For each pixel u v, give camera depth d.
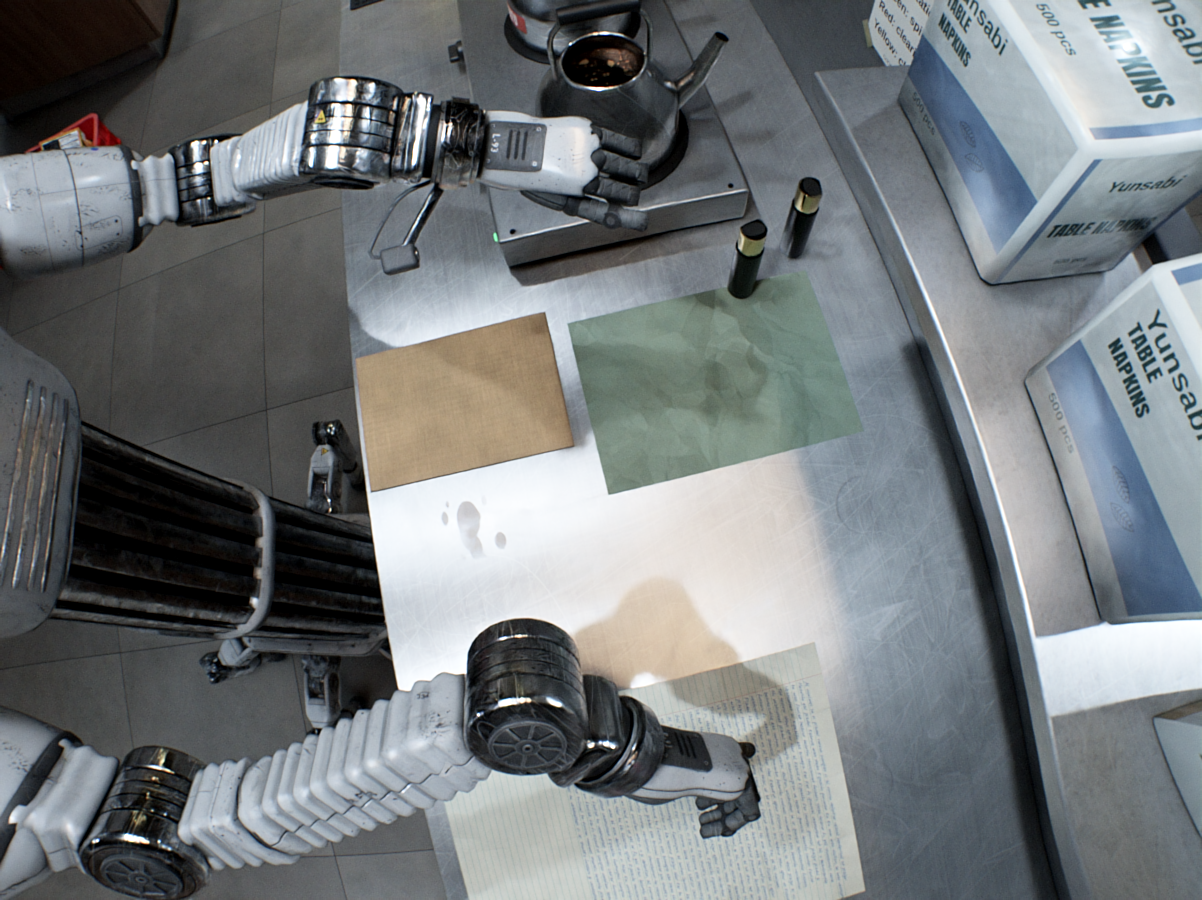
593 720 0.370
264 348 1.864
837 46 0.738
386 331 0.834
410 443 0.786
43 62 2.167
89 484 0.625
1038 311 0.354
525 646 0.363
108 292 1.993
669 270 0.828
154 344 1.910
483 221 0.868
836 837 0.629
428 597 0.739
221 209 0.616
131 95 2.294
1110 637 0.298
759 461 0.754
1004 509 0.325
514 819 0.663
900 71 0.411
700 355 0.793
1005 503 0.325
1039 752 0.299
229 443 1.790
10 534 0.463
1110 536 0.281
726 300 0.811
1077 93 0.241
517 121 0.439
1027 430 0.335
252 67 2.238
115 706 1.595
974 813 0.618
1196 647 0.290
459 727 0.352
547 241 0.800
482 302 0.834
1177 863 0.263
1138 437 0.249
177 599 0.769
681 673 0.696
